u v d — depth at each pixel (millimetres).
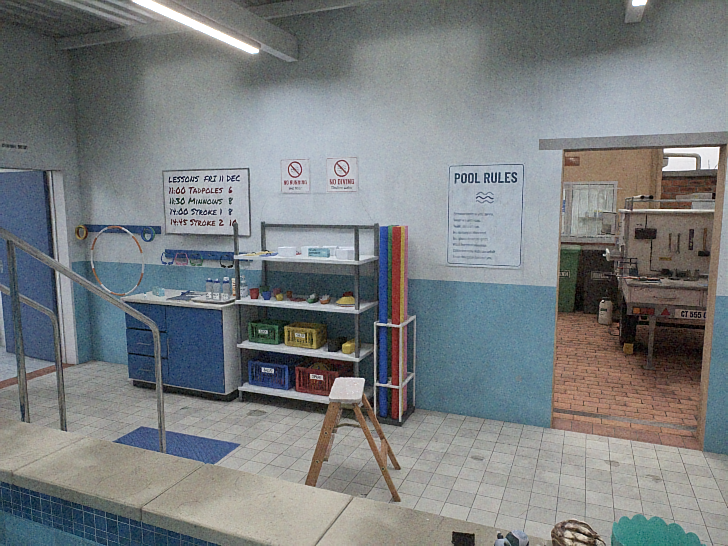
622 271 6261
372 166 4406
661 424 4183
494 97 3979
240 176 4881
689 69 3498
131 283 5558
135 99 5253
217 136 4943
